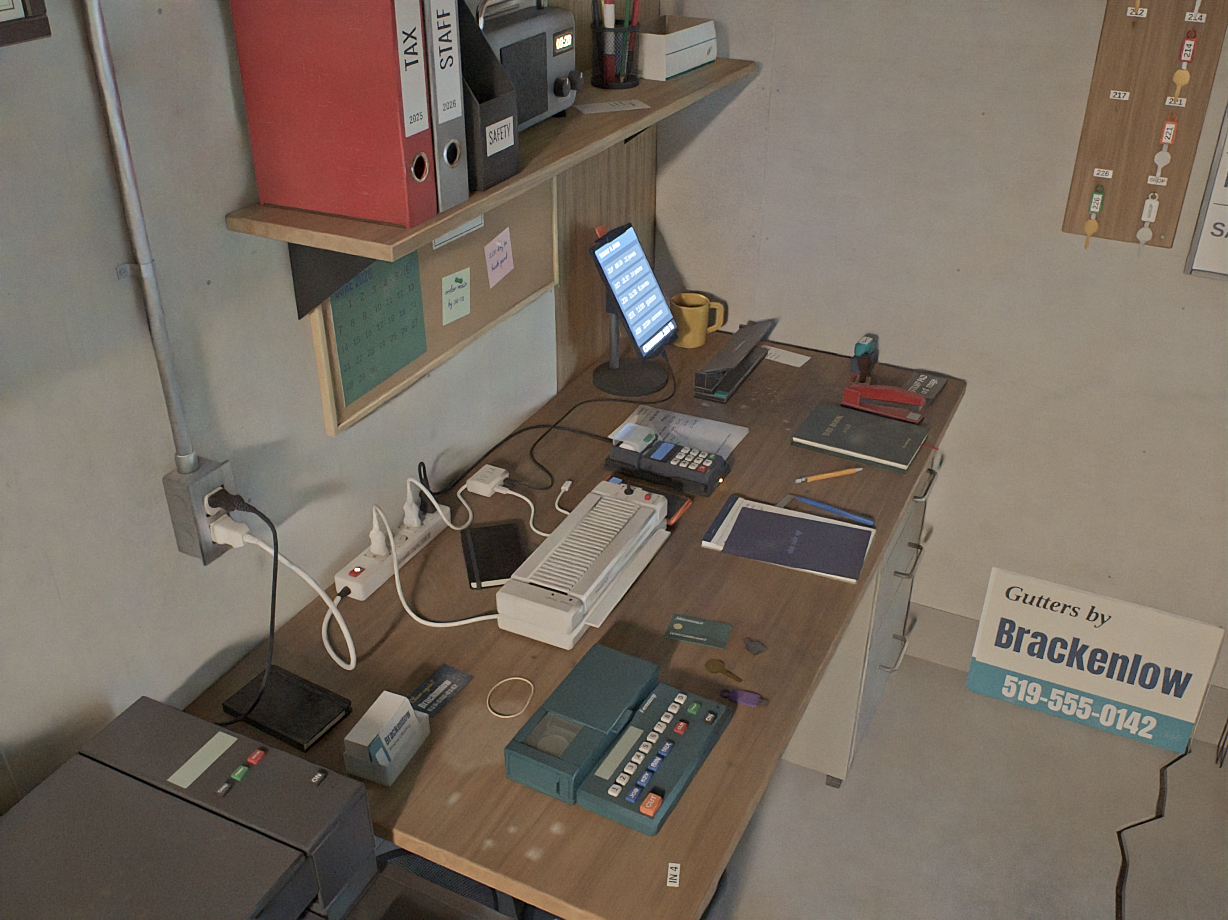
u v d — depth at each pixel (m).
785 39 2.122
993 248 2.125
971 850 2.147
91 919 1.012
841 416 2.061
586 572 1.562
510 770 1.307
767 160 2.248
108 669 1.299
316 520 1.594
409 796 1.298
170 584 1.360
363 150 1.228
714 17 2.163
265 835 1.106
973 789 2.281
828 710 2.197
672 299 2.352
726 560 1.704
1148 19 1.820
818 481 1.901
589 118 1.688
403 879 1.233
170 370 1.251
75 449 1.186
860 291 2.286
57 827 1.104
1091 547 2.311
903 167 2.132
